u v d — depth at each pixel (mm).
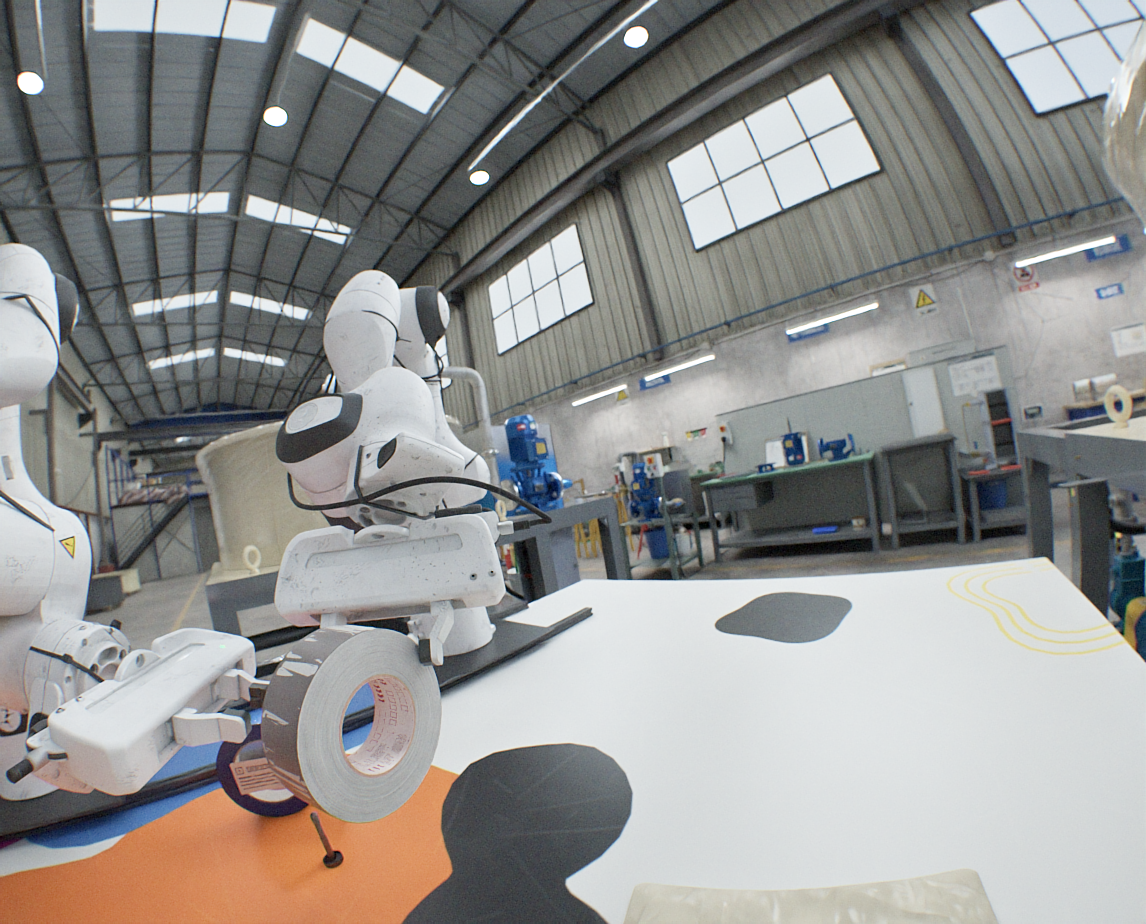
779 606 737
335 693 224
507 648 759
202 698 234
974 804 187
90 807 250
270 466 1501
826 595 718
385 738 277
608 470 7717
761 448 4084
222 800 346
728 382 5913
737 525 4263
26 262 229
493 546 339
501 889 248
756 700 456
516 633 839
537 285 8608
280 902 218
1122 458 426
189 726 191
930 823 194
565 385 8057
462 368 2128
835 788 273
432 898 239
